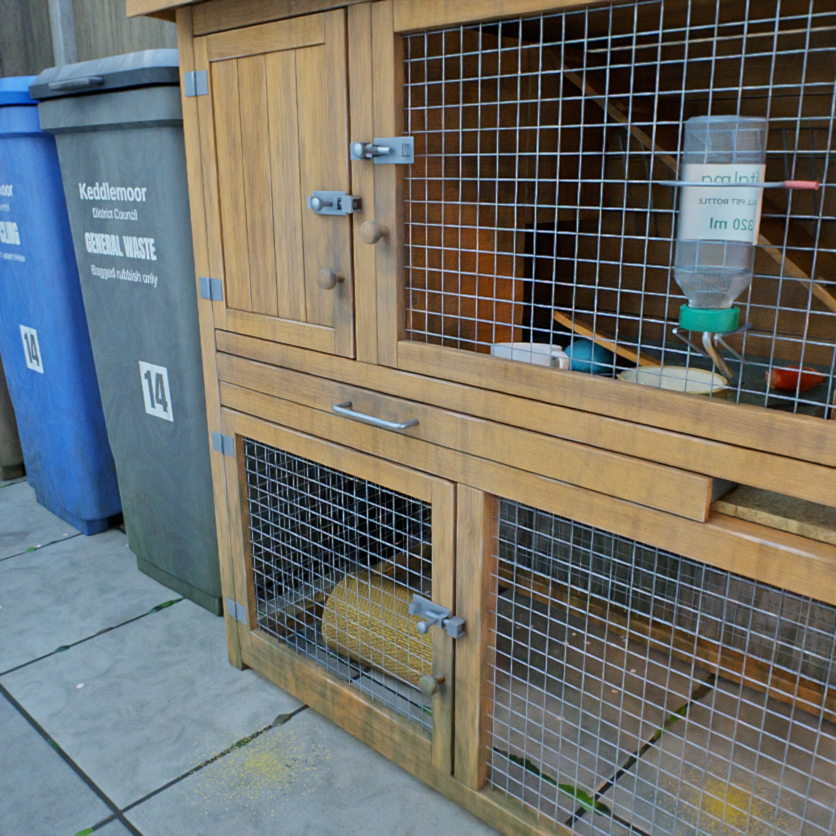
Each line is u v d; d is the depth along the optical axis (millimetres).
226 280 1215
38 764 1211
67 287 1755
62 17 2584
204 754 1234
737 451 728
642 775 1190
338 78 962
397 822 1106
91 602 1670
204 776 1191
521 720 1310
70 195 1540
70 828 1092
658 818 1110
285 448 1197
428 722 1309
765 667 1339
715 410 731
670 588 1532
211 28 1110
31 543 1932
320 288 1072
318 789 1166
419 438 999
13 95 1581
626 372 1039
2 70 2542
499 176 1147
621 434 807
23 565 1827
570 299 1446
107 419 1675
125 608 1647
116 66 1299
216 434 1317
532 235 1472
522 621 1597
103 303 1562
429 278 1085
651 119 1159
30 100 1593
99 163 1443
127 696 1373
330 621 1423
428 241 1069
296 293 1108
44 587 1730
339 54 952
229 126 1131
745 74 1162
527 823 1024
